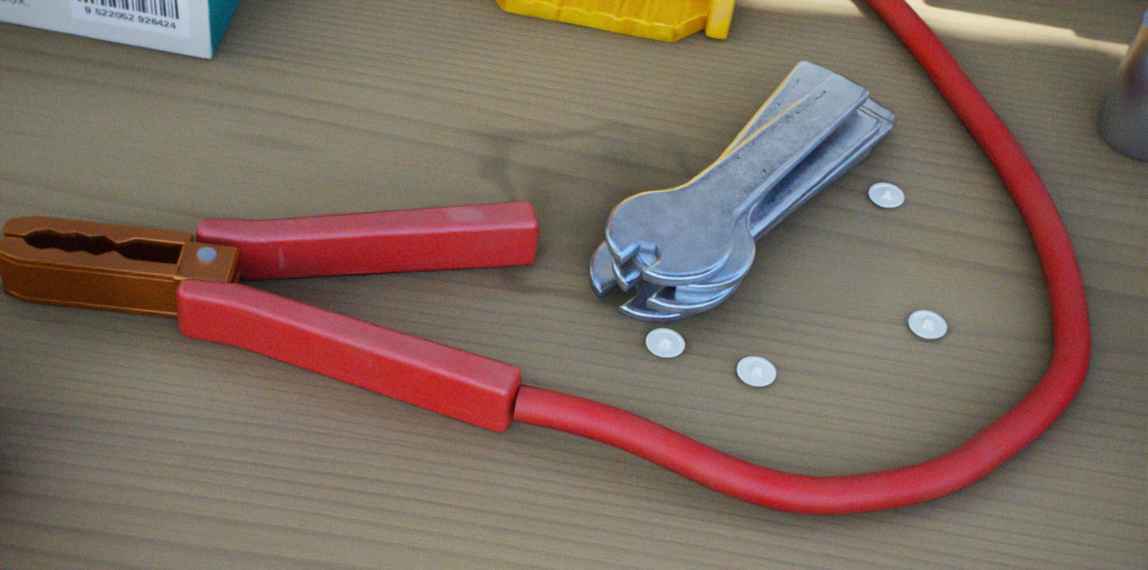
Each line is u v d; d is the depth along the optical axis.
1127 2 0.709
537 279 0.570
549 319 0.558
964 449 0.522
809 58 0.666
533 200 0.597
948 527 0.515
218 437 0.513
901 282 0.585
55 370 0.526
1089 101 0.662
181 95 0.618
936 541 0.511
